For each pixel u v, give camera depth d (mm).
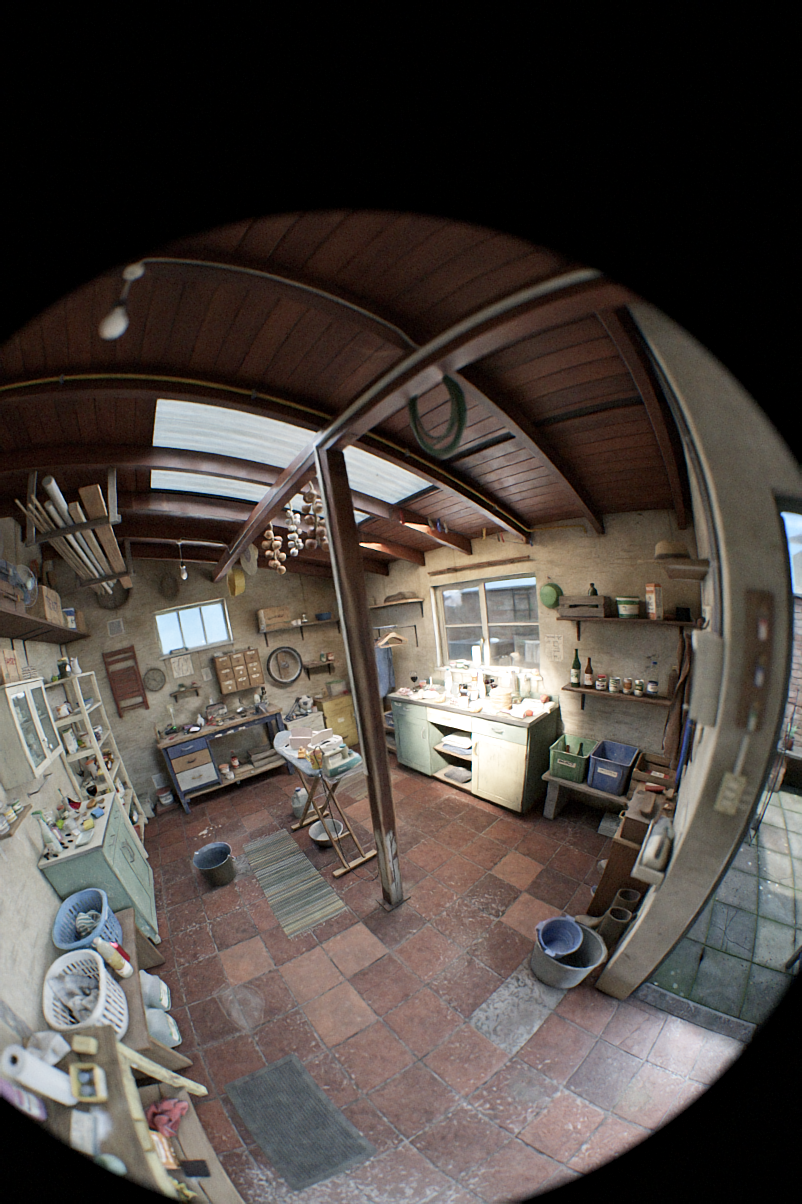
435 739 3071
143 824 2839
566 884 1610
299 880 2130
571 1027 777
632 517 1340
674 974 724
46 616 1543
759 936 493
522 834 2179
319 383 849
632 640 1665
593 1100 378
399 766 3663
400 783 3287
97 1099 233
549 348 453
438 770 3191
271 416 935
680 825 743
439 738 3103
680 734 1202
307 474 1259
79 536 1215
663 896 671
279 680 4026
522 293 203
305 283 305
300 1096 715
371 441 1173
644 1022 599
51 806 1541
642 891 1044
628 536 1425
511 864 1920
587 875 1615
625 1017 682
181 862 2410
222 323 454
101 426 817
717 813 512
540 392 701
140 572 2920
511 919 1502
